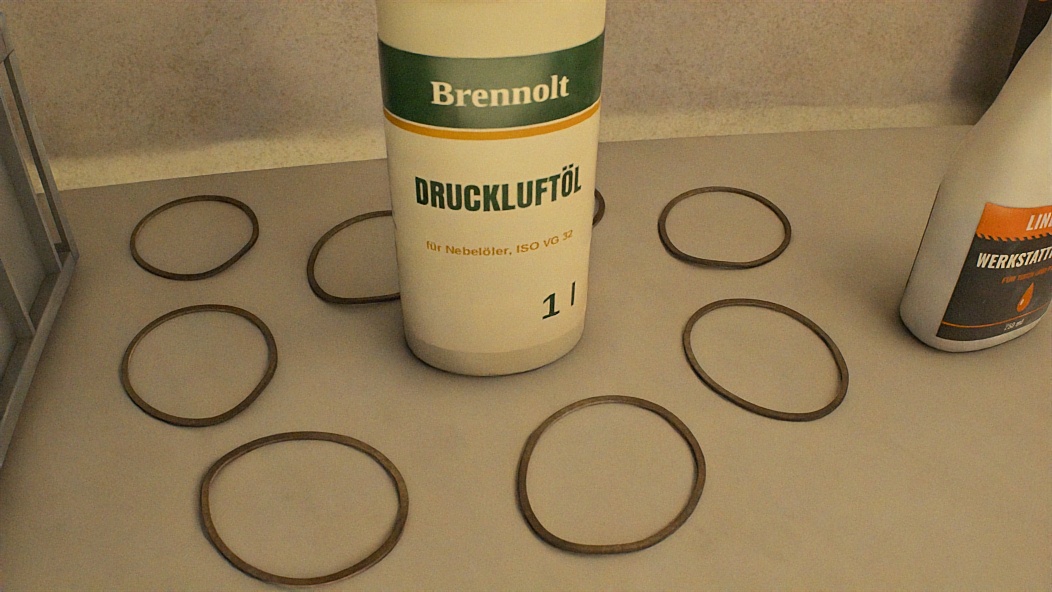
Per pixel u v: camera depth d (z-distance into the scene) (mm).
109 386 418
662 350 445
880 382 424
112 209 550
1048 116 359
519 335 411
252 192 566
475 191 358
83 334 449
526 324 408
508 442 394
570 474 379
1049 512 353
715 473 379
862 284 490
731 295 481
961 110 720
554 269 395
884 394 417
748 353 443
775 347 446
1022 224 383
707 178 583
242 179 579
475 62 321
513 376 429
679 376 429
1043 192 375
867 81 687
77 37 559
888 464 381
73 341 445
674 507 364
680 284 489
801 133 639
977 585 325
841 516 358
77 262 503
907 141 635
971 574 330
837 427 400
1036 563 331
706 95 674
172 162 634
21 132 594
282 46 593
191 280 488
